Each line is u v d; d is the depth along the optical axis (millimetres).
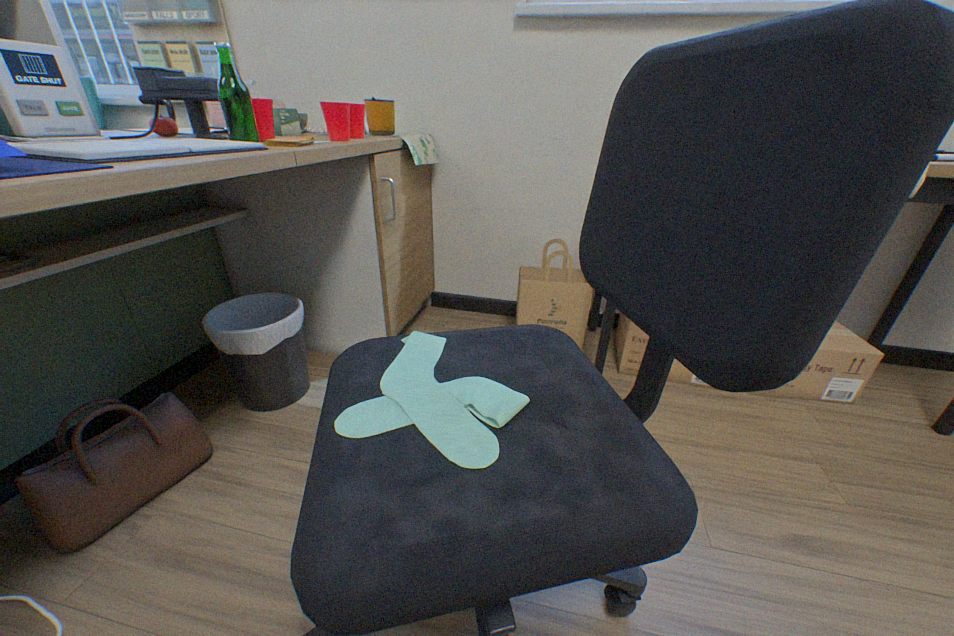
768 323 339
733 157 375
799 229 315
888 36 262
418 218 1470
